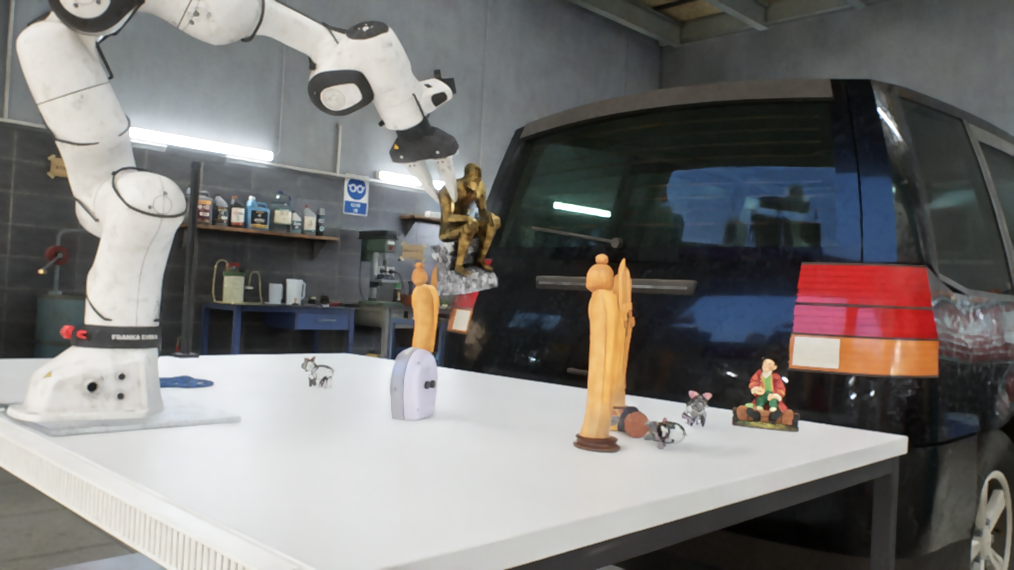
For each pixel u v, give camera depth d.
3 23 5.296
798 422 1.583
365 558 0.708
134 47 5.873
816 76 8.954
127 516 0.862
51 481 1.026
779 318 2.098
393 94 1.413
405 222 7.599
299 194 6.823
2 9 5.290
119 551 3.063
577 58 9.266
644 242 10.235
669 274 2.364
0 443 1.181
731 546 2.160
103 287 1.307
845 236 2.106
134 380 1.312
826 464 1.322
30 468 1.086
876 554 1.579
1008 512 2.643
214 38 1.329
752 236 3.962
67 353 1.298
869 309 2.007
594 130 3.161
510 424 1.486
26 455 1.096
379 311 6.747
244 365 2.285
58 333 5.076
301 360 2.525
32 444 1.116
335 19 7.034
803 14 8.994
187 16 1.293
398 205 7.544
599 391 1.273
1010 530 2.651
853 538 1.971
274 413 1.471
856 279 2.044
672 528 1.021
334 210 7.065
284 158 6.731
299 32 1.448
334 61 1.381
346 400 1.688
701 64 9.983
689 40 10.082
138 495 0.885
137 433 1.217
